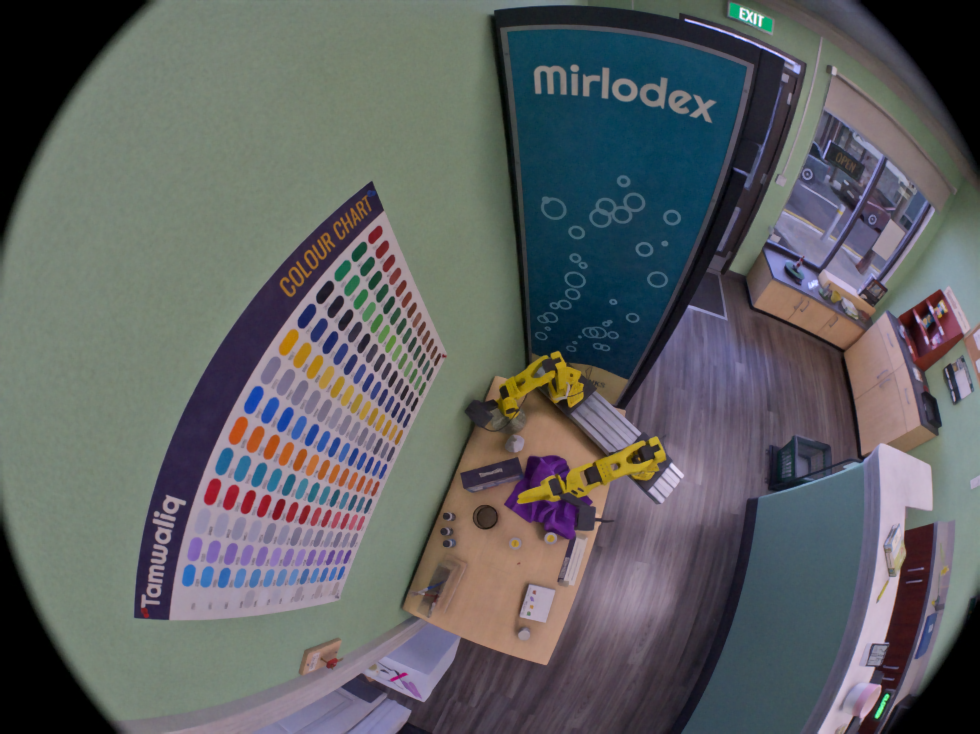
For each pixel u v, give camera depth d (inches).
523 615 26.24
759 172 54.18
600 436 34.41
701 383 74.79
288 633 11.27
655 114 15.97
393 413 20.31
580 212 28.29
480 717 40.09
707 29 6.95
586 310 41.84
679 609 48.52
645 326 39.80
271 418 10.45
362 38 6.26
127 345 3.82
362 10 4.95
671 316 36.15
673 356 79.88
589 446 35.31
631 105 16.14
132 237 3.02
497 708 41.39
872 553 13.97
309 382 12.33
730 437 66.25
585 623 50.96
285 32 3.34
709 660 38.62
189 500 6.42
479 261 27.42
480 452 36.47
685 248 26.56
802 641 18.67
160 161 2.77
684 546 55.84
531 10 10.46
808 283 64.69
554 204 28.53
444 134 15.40
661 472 30.87
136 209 2.77
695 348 80.31
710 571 51.37
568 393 34.47
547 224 31.26
